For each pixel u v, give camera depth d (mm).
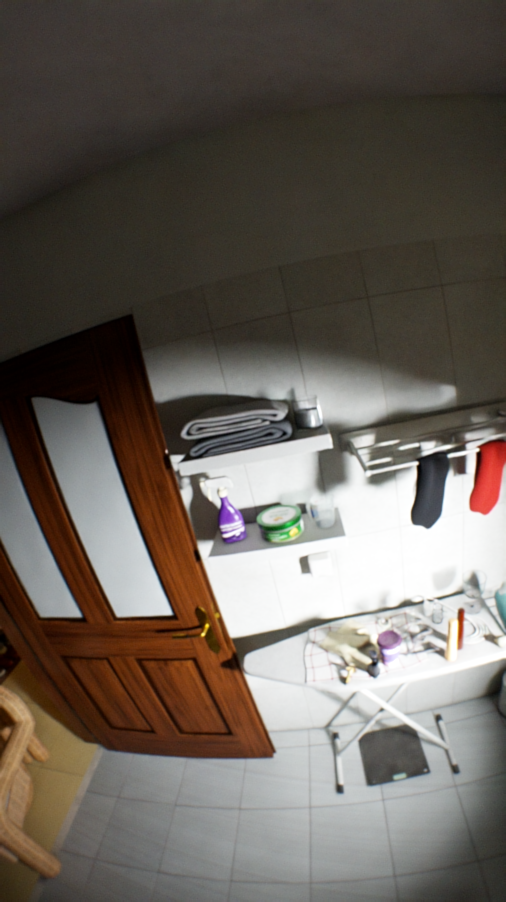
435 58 657
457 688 1457
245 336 1103
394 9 493
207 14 474
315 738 1531
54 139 741
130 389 1004
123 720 1461
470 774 1117
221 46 576
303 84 765
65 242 1052
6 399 1044
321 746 1478
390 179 933
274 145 931
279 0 462
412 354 1076
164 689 1350
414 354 1076
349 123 891
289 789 1283
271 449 983
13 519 1193
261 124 913
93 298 1101
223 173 967
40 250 1063
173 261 1054
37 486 1120
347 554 1280
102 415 1043
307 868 915
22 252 1067
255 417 981
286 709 1553
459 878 737
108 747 1568
